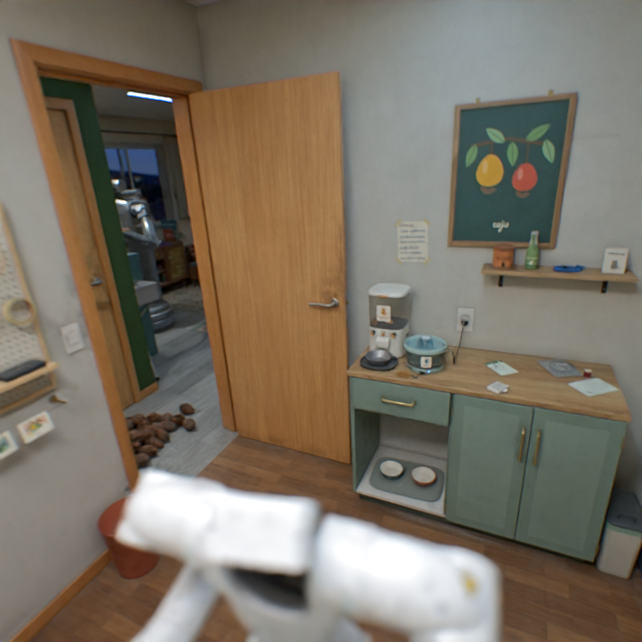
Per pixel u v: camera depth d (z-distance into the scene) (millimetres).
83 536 1833
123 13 1748
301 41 1957
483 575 501
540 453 1688
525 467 1743
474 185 1847
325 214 2031
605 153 1628
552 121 1653
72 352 1690
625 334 1811
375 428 2426
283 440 2679
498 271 1799
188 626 702
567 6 1529
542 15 1567
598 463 1604
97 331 1775
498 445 1752
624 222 1677
